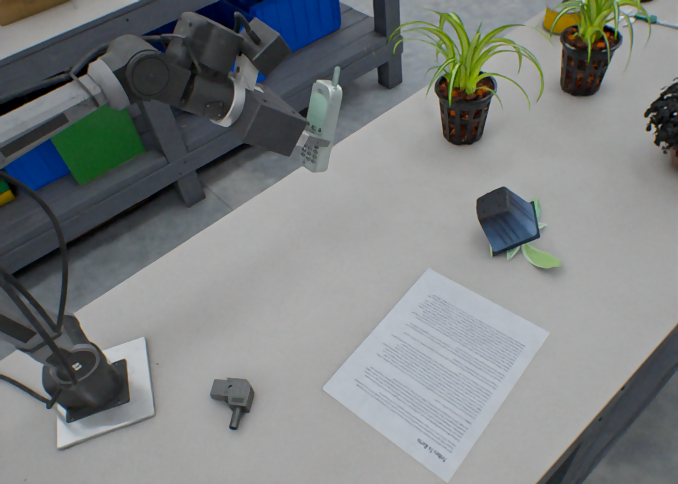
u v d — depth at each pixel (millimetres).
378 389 821
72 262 2307
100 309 986
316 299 943
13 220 2081
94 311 985
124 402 845
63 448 820
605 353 815
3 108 2115
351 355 859
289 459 769
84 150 2091
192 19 632
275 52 684
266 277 988
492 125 1188
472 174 1097
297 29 2579
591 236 960
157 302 981
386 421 787
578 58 1145
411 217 1041
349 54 2564
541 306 880
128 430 827
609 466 1535
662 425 1590
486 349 842
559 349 828
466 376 817
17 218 2086
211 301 967
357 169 1148
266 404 827
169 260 1044
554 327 853
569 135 1137
